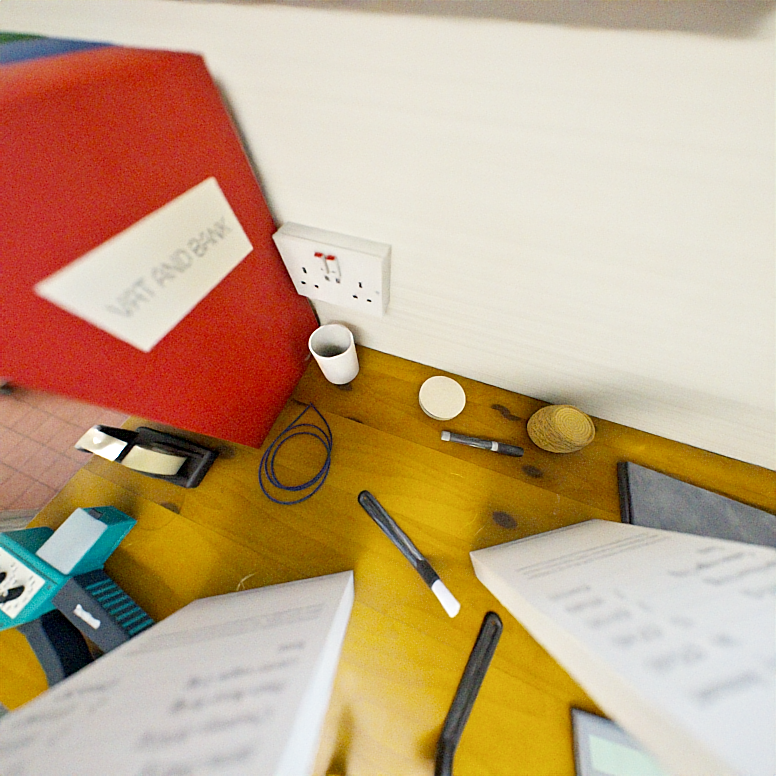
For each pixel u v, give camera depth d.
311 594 0.236
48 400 1.332
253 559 0.291
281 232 0.255
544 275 0.221
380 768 0.217
